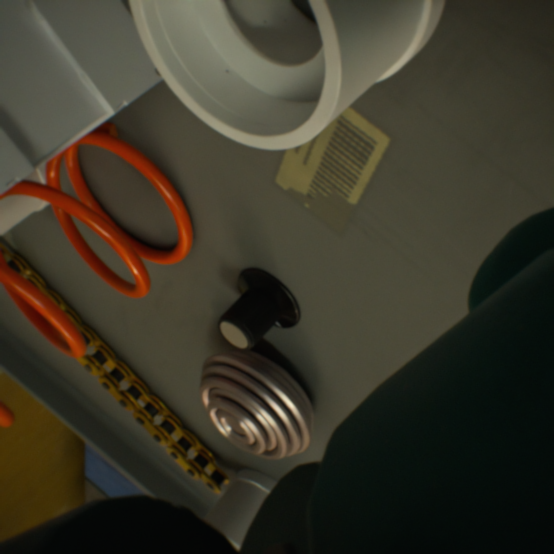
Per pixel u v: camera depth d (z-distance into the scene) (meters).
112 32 0.261
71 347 0.298
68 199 0.291
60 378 0.604
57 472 1.428
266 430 0.350
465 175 0.221
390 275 0.271
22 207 0.375
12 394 0.985
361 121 0.232
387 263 0.268
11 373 0.603
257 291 0.322
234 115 0.201
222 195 0.303
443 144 0.219
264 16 0.211
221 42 0.206
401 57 0.197
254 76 0.206
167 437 0.489
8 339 0.615
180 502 0.577
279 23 0.213
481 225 0.230
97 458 1.346
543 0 0.174
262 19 0.210
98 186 0.361
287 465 0.439
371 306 0.290
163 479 0.584
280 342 0.351
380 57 0.178
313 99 0.198
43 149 0.246
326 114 0.174
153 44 0.196
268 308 0.319
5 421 0.279
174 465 0.570
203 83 0.204
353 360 0.323
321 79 0.192
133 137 0.315
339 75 0.165
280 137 0.189
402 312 0.281
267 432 0.351
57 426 1.239
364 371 0.323
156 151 0.312
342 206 0.263
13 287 0.272
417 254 0.255
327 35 0.159
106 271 0.357
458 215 0.233
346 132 0.239
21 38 0.246
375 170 0.242
